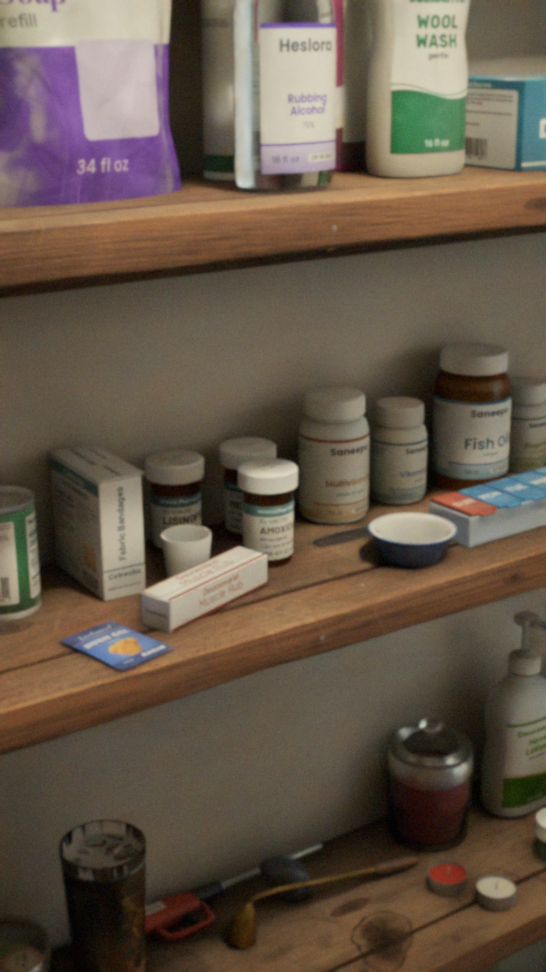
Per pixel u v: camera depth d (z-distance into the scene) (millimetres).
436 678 1438
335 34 958
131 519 1044
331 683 1352
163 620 996
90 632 991
